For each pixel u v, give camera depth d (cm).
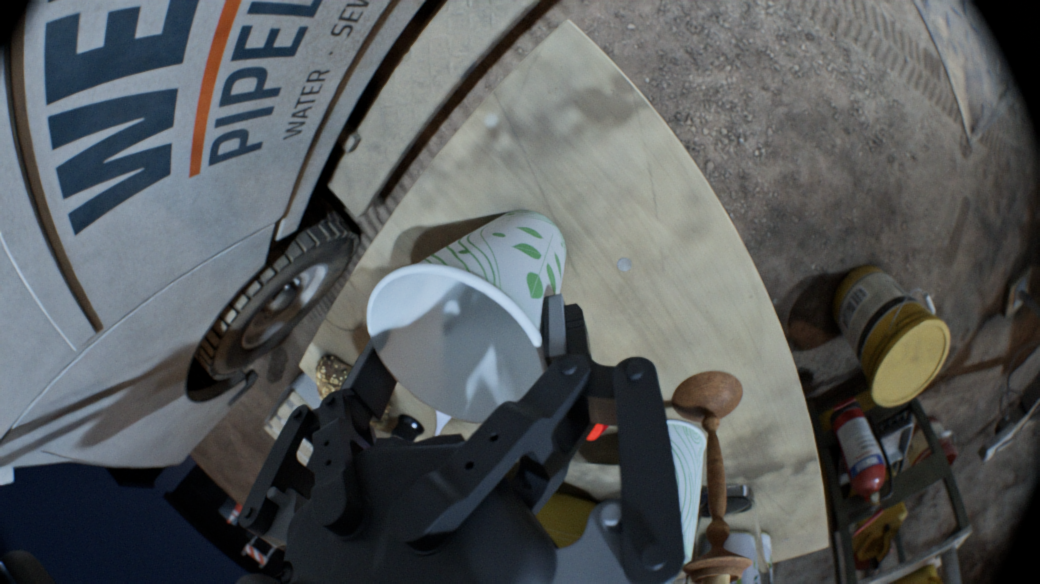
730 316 18.5
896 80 32.2
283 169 45.4
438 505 6.2
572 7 63.5
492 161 18.7
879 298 53.8
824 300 78.2
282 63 26.5
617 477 32.0
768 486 25.5
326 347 37.2
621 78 13.7
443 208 21.6
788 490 24.9
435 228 22.7
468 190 20.3
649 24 59.8
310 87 34.4
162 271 33.4
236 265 55.4
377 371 14.2
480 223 21.4
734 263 16.7
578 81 14.6
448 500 6.3
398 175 110.3
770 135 63.1
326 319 33.9
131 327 32.5
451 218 21.9
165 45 12.0
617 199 17.5
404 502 6.5
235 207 41.3
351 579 5.8
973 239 32.8
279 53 24.7
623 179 16.8
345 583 5.7
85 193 13.4
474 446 7.6
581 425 9.8
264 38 21.2
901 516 47.6
